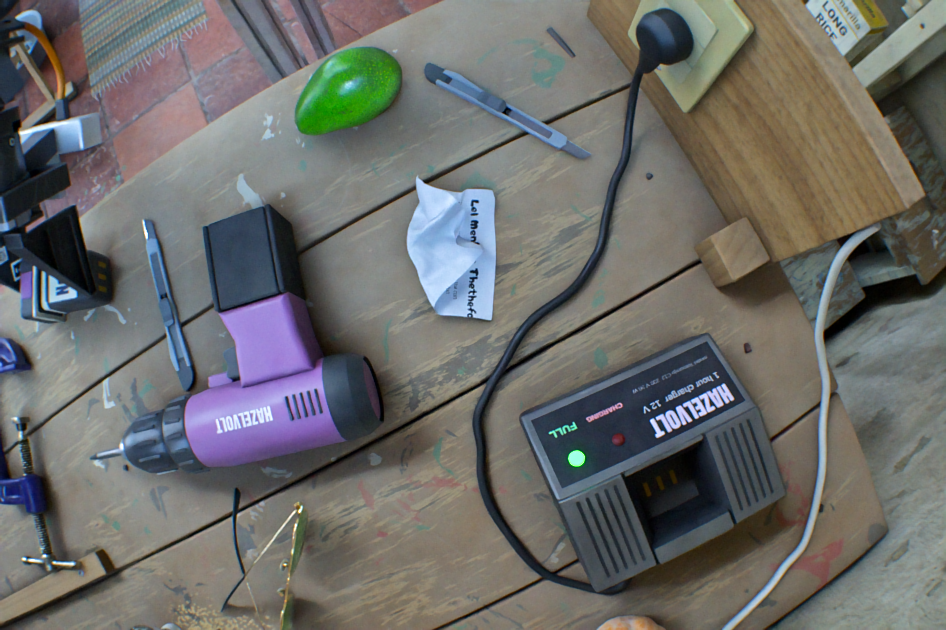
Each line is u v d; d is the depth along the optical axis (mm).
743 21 257
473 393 404
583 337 407
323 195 415
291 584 392
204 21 1352
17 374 402
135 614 387
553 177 416
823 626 357
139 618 386
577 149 415
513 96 421
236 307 388
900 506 432
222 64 1343
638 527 330
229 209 414
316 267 410
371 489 398
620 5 371
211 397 354
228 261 360
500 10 428
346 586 392
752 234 378
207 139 418
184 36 1352
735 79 304
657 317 409
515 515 397
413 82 422
